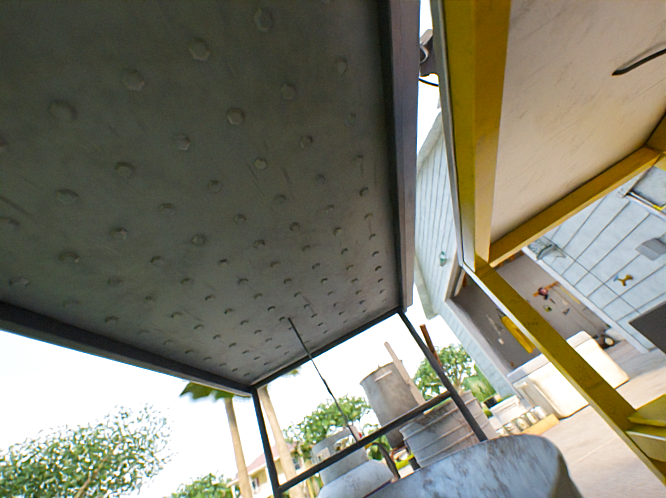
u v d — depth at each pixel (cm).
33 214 33.2
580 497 18.9
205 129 34.3
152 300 50.5
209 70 30.3
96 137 30.4
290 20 30.1
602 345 603.0
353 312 91.7
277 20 29.7
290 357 97.0
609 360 201.4
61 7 23.2
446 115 31.6
